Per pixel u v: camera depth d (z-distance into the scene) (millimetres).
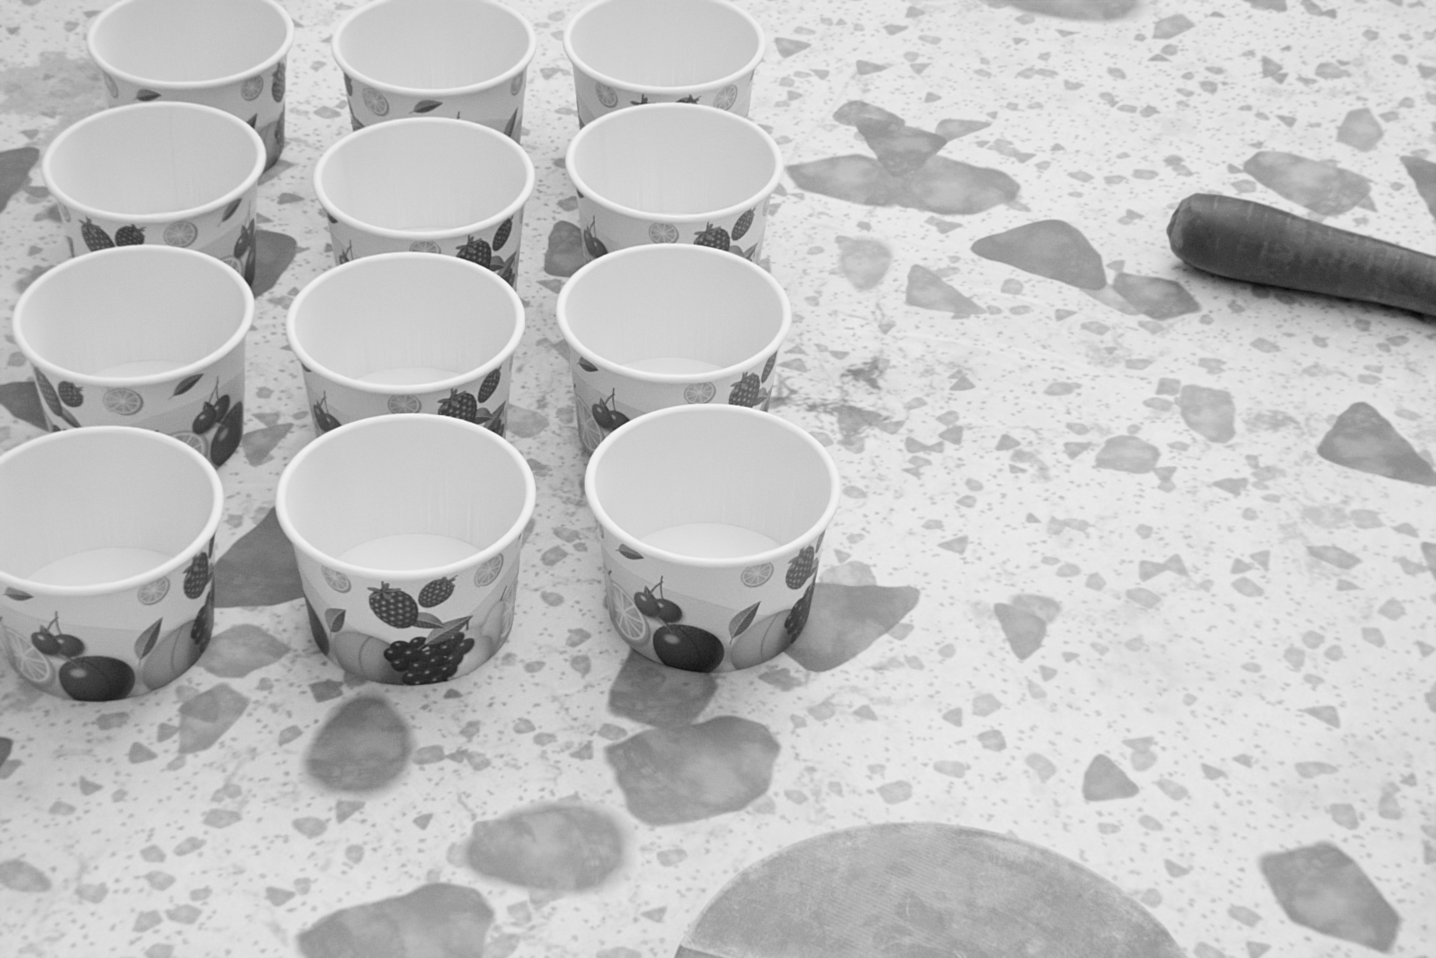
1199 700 778
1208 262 938
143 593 739
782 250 955
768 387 845
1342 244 926
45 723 756
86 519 798
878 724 766
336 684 772
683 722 764
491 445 787
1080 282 945
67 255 938
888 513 841
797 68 1056
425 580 742
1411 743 766
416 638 758
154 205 947
